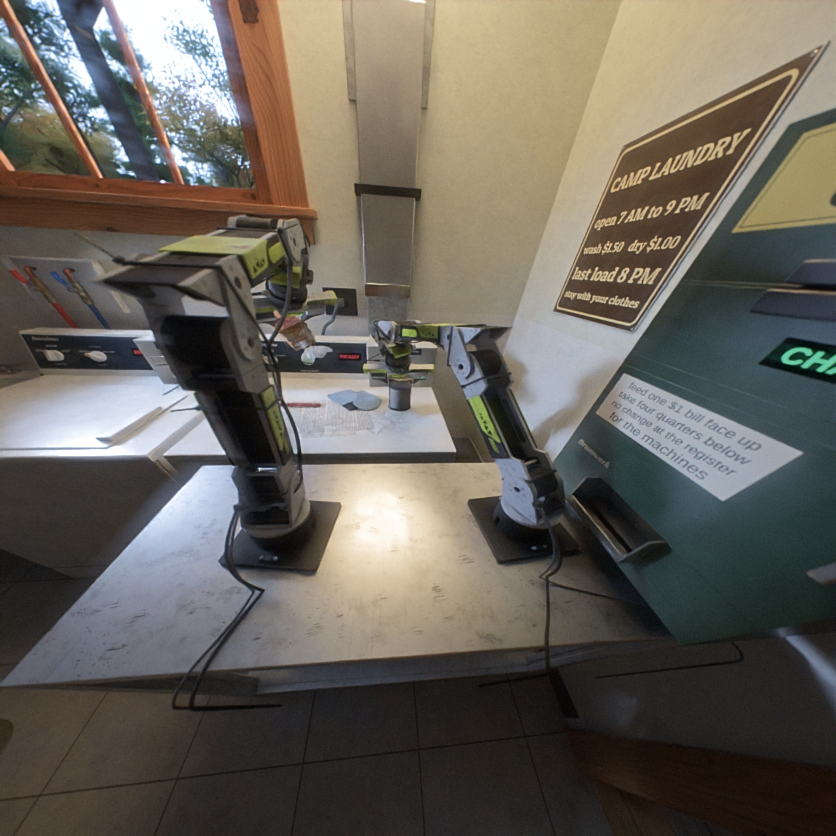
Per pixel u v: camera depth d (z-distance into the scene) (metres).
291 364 1.056
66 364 0.983
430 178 0.813
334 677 0.788
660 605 0.324
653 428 0.331
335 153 0.762
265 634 0.333
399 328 0.554
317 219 0.862
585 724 0.747
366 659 0.317
